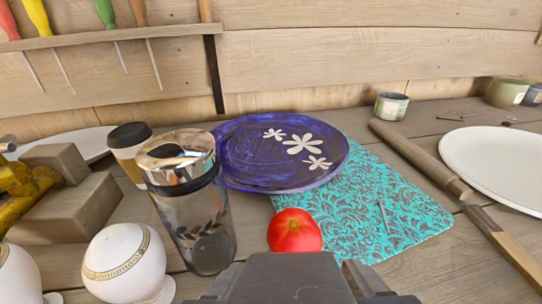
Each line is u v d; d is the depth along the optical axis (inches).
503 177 13.18
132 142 11.43
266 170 14.21
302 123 19.95
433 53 22.59
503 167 13.94
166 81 18.89
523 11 21.78
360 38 20.22
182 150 5.95
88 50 16.28
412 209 11.59
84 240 10.06
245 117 20.60
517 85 22.45
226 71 19.49
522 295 7.65
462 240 9.95
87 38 14.12
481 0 20.28
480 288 8.04
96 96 18.29
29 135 19.44
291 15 18.01
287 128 19.40
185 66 18.54
